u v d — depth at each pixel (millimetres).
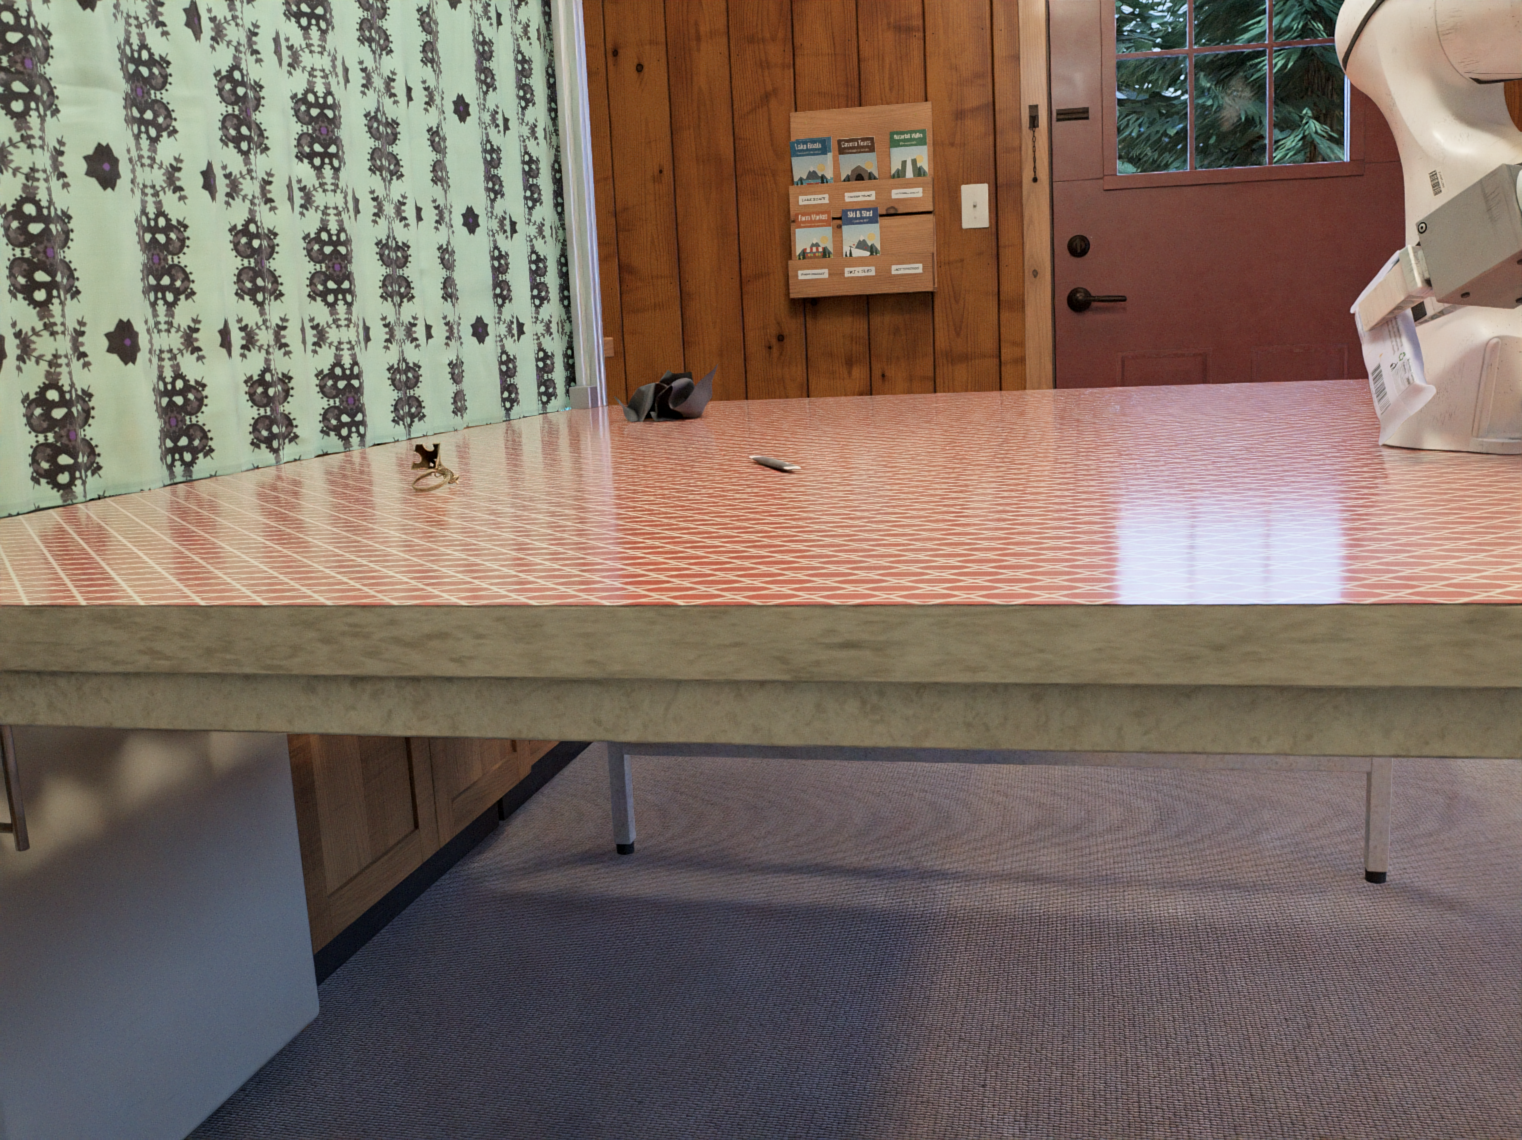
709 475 1113
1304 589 559
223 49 1356
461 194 1898
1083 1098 1587
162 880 1478
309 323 1535
